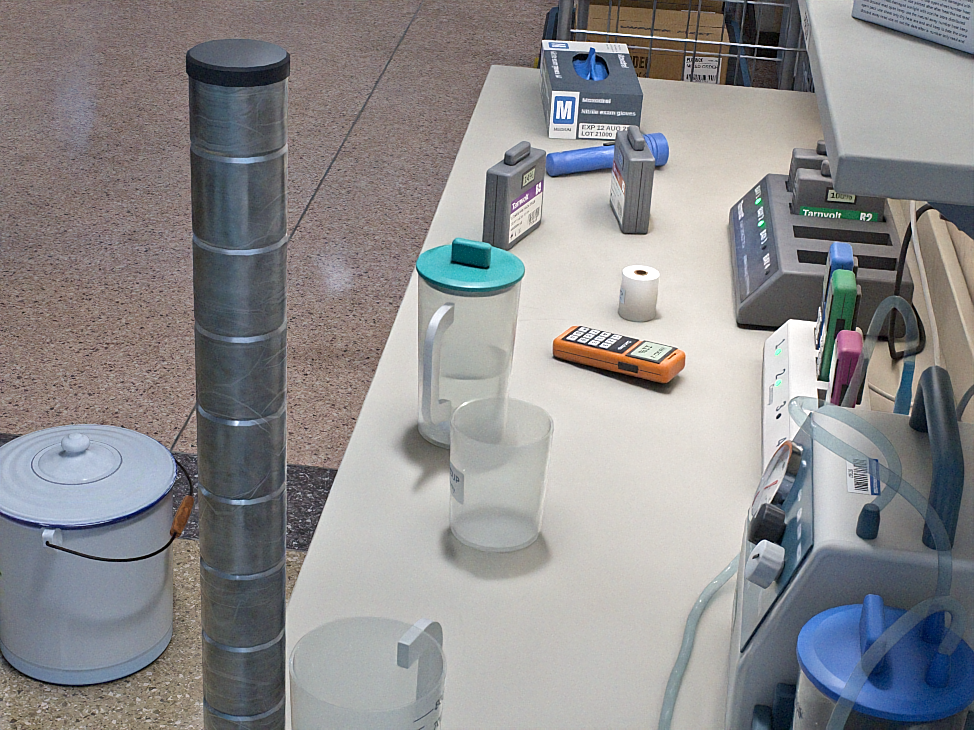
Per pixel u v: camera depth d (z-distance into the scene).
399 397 1.667
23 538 2.541
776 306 1.831
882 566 1.090
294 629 1.322
